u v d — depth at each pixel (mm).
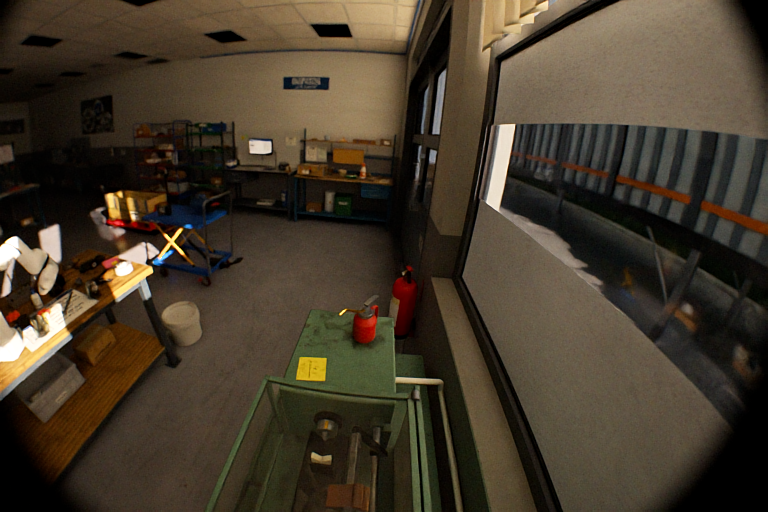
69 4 1242
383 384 581
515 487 337
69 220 3344
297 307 2358
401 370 904
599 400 288
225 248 3310
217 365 1578
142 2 1749
